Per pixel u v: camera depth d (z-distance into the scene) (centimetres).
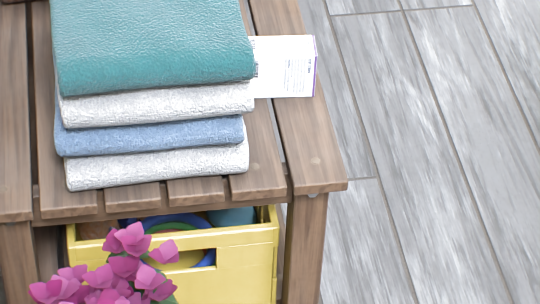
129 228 127.0
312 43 160.4
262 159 155.1
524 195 215.0
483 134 225.5
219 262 169.1
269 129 159.0
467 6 252.3
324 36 243.8
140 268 124.8
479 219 210.9
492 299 198.5
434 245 206.2
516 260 204.4
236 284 172.9
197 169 149.9
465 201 213.5
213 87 142.9
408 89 233.5
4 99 161.3
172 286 130.2
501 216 211.3
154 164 148.6
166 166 148.9
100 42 139.9
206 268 169.9
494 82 235.7
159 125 145.7
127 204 149.6
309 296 172.6
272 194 152.4
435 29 246.4
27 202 148.7
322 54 239.9
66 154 145.2
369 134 224.5
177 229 184.3
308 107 162.2
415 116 228.3
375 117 227.7
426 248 205.6
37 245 184.8
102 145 144.8
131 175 148.5
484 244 206.7
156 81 139.0
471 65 239.0
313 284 170.8
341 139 223.4
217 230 165.3
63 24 142.1
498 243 206.9
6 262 157.8
